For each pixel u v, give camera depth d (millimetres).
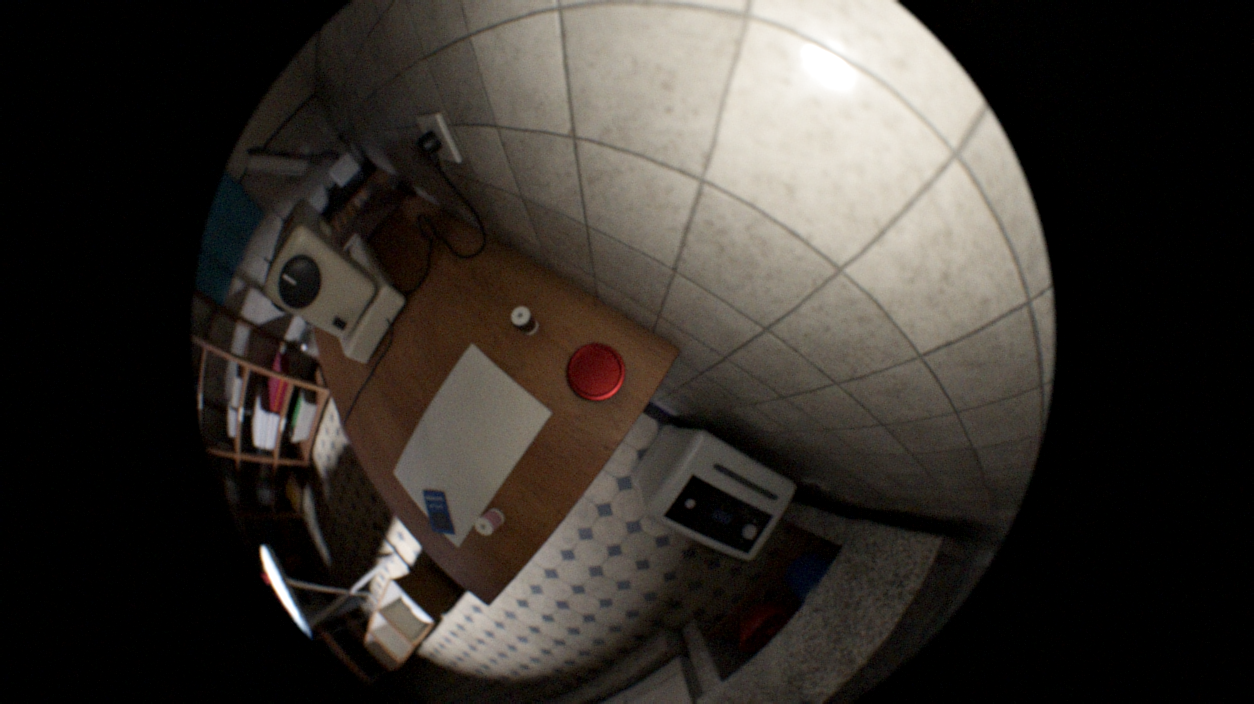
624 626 661
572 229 258
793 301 155
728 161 104
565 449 315
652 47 63
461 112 154
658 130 110
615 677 423
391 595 407
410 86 124
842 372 169
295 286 131
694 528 434
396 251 437
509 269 408
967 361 53
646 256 226
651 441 1001
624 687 360
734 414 466
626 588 756
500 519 265
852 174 64
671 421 1029
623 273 278
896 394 129
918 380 101
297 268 126
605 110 111
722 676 253
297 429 637
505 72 101
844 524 468
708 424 702
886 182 53
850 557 322
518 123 148
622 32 59
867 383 152
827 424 253
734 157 100
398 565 650
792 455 461
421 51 75
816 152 69
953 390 71
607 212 202
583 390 314
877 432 183
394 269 418
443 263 417
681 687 261
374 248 448
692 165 119
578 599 724
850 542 364
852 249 93
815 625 217
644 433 1012
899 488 220
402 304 370
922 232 52
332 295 215
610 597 734
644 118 106
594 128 128
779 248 130
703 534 428
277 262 97
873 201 65
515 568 246
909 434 138
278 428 458
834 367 172
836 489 477
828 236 99
